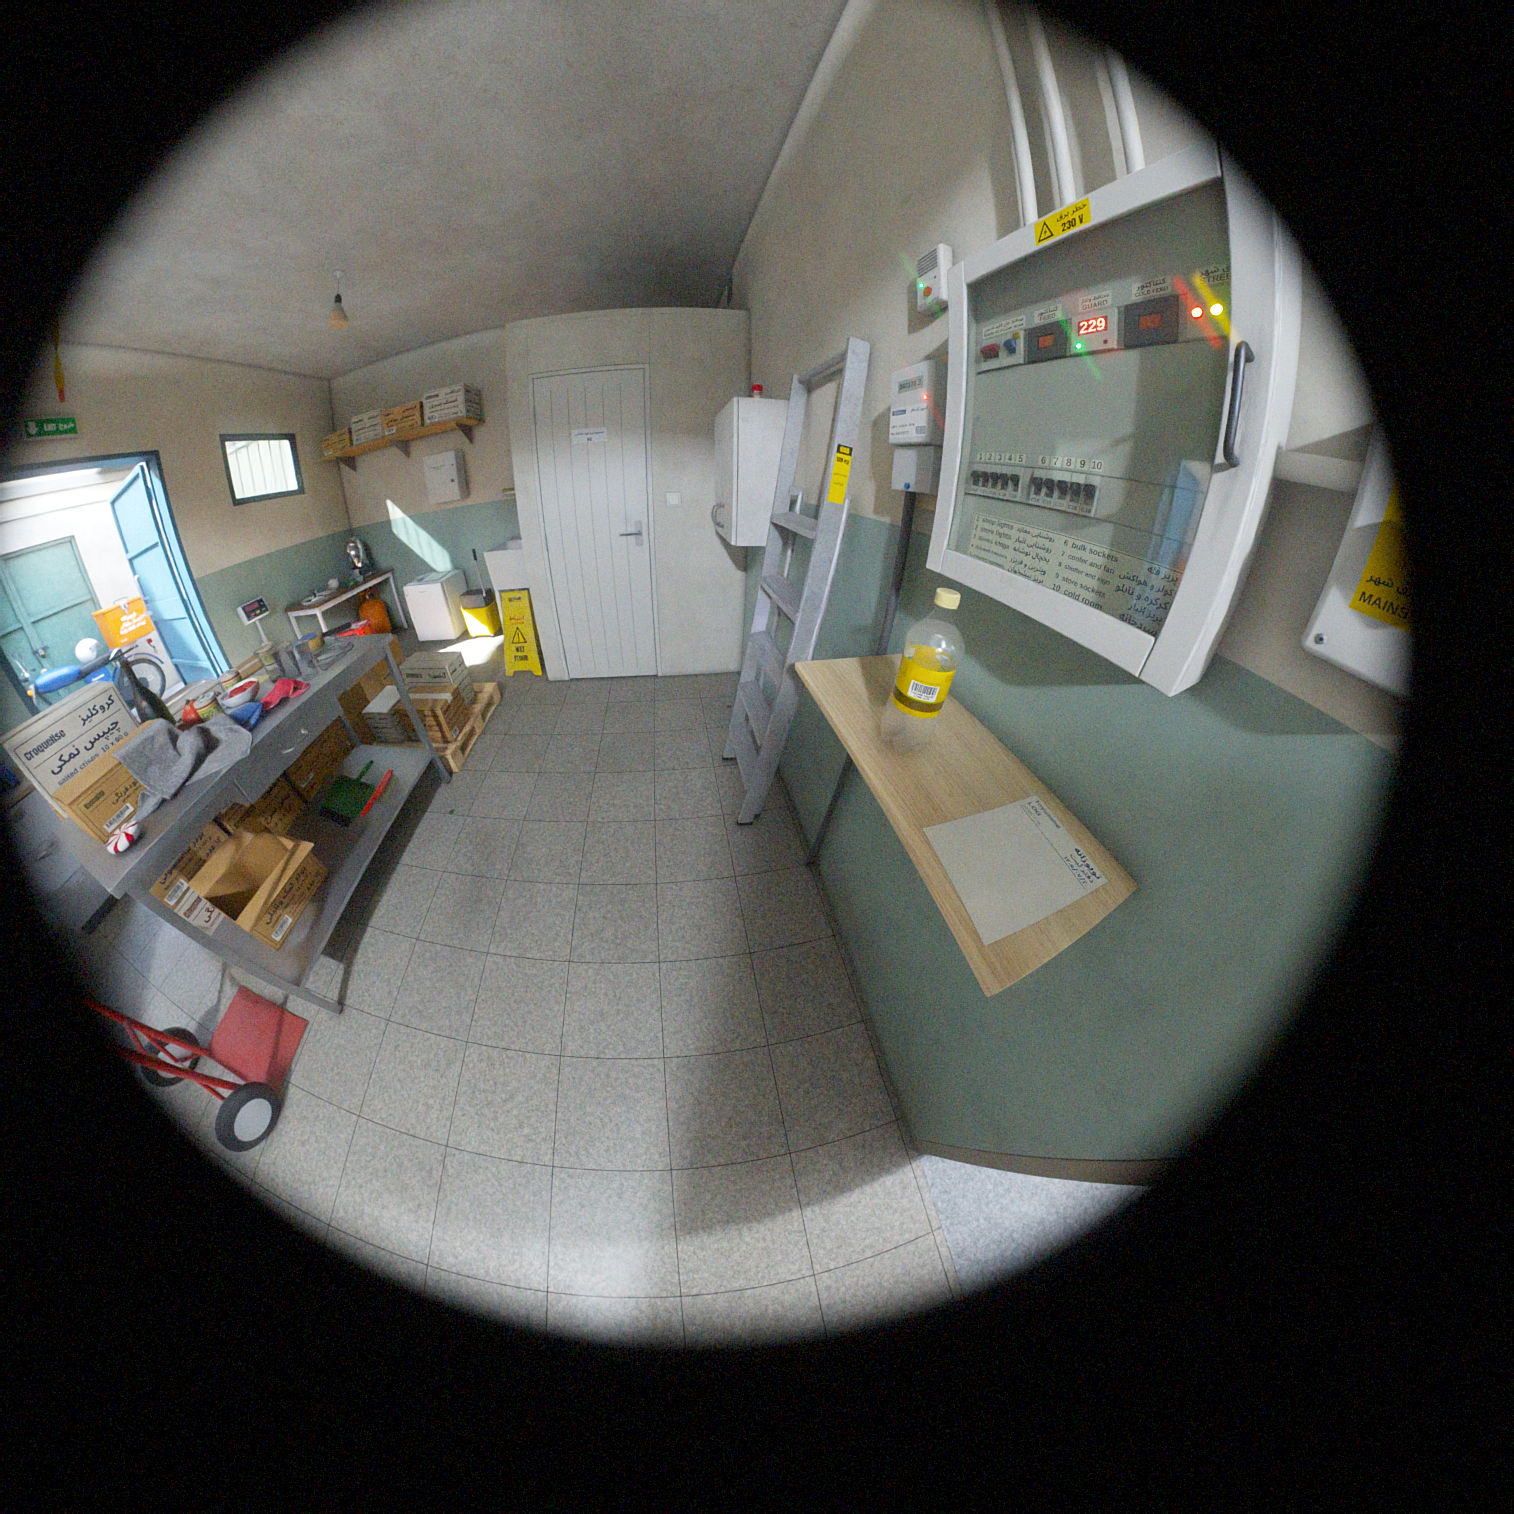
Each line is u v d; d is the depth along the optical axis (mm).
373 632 2466
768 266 1132
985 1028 303
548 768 1647
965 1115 238
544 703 2155
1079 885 209
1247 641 110
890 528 725
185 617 1172
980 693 487
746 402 1167
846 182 488
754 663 1479
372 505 2703
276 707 660
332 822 930
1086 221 102
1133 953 151
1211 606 113
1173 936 118
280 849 691
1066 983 214
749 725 1591
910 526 619
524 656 2432
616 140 647
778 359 1245
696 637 2362
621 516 1974
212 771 398
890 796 379
